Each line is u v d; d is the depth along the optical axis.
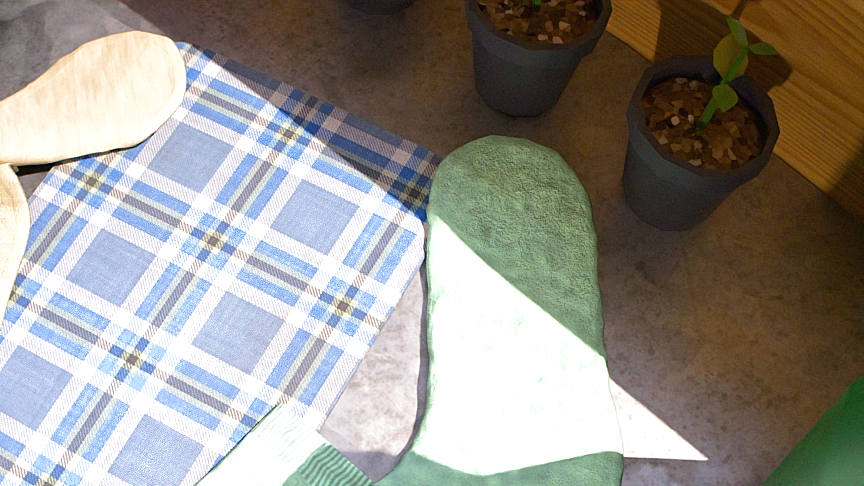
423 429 0.469
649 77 0.456
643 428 0.479
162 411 0.471
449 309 0.485
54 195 0.500
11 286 0.484
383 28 0.536
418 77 0.528
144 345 0.479
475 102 0.524
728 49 0.433
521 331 0.484
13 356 0.476
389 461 0.471
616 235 0.505
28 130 0.496
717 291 0.499
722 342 0.492
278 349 0.480
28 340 0.479
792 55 0.465
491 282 0.490
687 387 0.485
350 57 0.530
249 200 0.501
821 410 0.484
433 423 0.469
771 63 0.478
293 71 0.527
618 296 0.496
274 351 0.480
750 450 0.477
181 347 0.479
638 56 0.536
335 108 0.517
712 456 0.476
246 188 0.503
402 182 0.506
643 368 0.487
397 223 0.500
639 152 0.458
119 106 0.508
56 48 0.528
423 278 0.496
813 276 0.503
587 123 0.523
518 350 0.481
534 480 0.464
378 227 0.499
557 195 0.503
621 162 0.517
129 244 0.493
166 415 0.470
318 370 0.478
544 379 0.476
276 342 0.481
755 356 0.490
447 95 0.525
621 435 0.474
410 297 0.493
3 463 0.462
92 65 0.521
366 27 0.536
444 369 0.474
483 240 0.495
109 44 0.526
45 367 0.475
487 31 0.462
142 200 0.500
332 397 0.475
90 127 0.500
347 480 0.461
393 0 0.525
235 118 0.514
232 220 0.498
